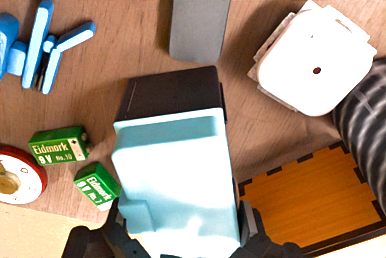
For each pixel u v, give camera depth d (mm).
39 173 318
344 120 248
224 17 226
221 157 202
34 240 1707
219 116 214
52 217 1605
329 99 235
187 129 206
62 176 335
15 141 312
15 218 1616
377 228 229
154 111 224
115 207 243
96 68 270
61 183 340
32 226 1646
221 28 230
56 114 294
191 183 214
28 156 314
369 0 237
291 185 297
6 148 309
